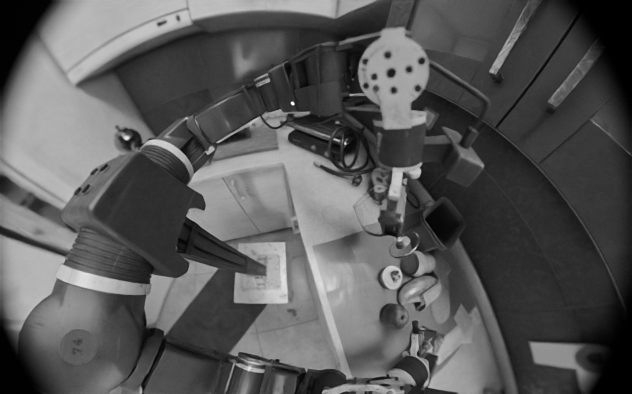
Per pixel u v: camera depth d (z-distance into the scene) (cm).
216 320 79.1
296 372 12.0
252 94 18.5
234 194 68.7
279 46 49.2
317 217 43.6
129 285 5.9
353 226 42.7
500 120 8.1
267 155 60.3
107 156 26.6
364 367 20.1
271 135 67.8
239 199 73.5
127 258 6.5
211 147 20.0
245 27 34.6
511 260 18.0
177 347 7.5
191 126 15.3
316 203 46.7
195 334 67.7
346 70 10.2
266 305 93.8
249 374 11.0
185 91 49.6
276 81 13.9
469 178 7.2
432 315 26.2
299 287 105.2
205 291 90.8
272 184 72.2
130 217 7.1
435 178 44.6
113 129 27.3
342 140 46.1
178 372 5.4
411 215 47.1
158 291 71.9
